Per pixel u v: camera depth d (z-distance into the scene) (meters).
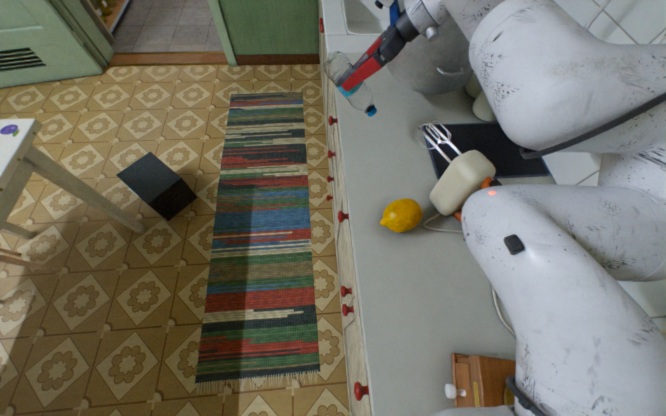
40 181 1.648
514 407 0.221
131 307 1.331
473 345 0.527
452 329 0.539
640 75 0.185
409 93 0.866
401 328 0.537
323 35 1.545
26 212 1.548
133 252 1.461
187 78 2.135
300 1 1.861
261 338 1.283
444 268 0.598
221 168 1.737
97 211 1.567
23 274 1.386
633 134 0.203
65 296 1.344
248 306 1.348
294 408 1.164
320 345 1.282
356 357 0.832
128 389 1.175
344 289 0.791
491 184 0.511
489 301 0.568
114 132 1.850
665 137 0.204
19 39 1.793
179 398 1.166
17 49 1.848
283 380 1.210
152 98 2.017
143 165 1.476
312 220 1.589
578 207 0.208
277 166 1.760
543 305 0.176
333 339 1.296
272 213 1.597
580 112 0.195
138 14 2.531
